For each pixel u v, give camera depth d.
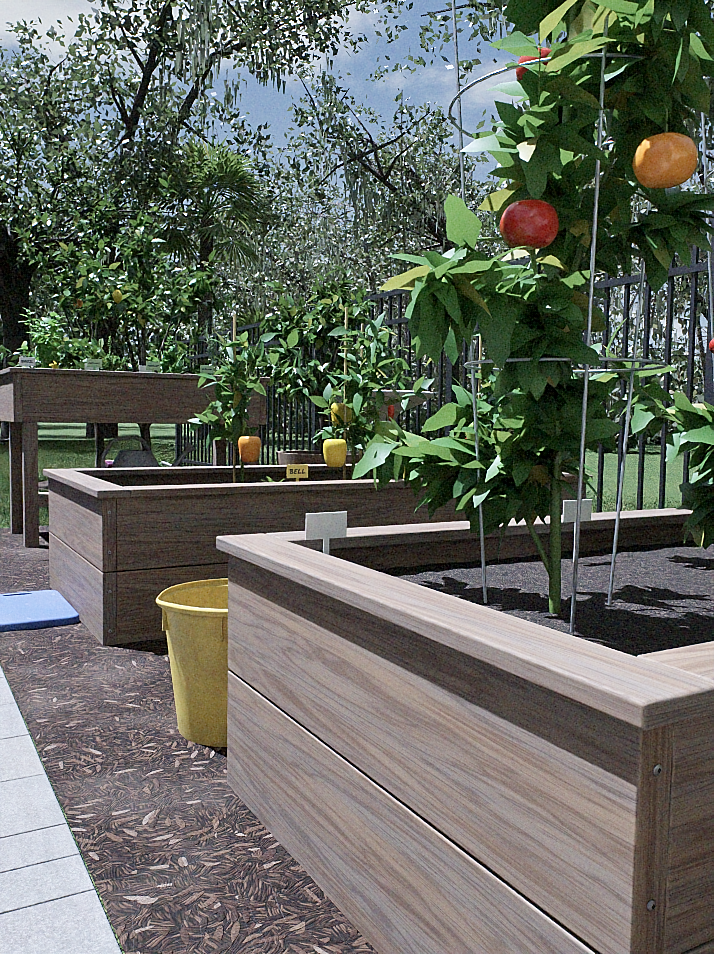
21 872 1.073
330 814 1.011
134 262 5.486
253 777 1.229
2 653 2.031
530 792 0.688
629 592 1.248
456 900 0.784
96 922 0.969
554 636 0.730
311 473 3.264
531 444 1.064
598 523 1.610
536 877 0.684
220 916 0.975
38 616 2.306
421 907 0.837
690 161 0.863
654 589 1.272
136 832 1.172
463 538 1.448
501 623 0.774
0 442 15.212
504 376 0.998
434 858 0.815
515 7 1.068
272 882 1.050
